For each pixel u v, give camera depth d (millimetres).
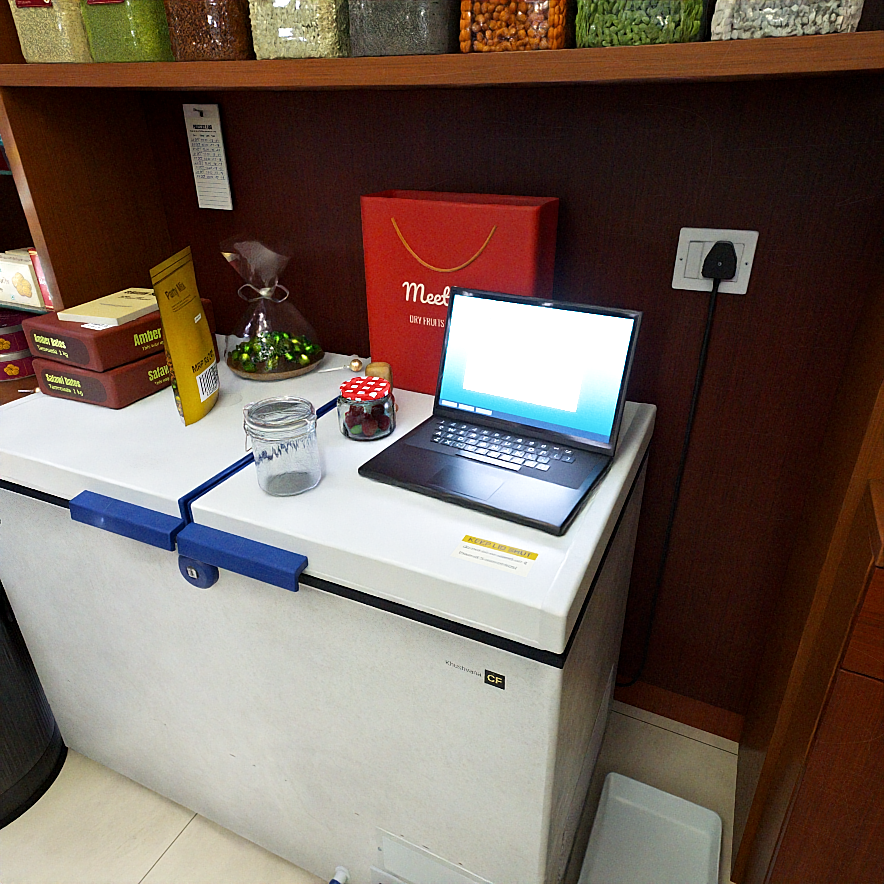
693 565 1389
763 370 1168
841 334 1094
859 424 892
